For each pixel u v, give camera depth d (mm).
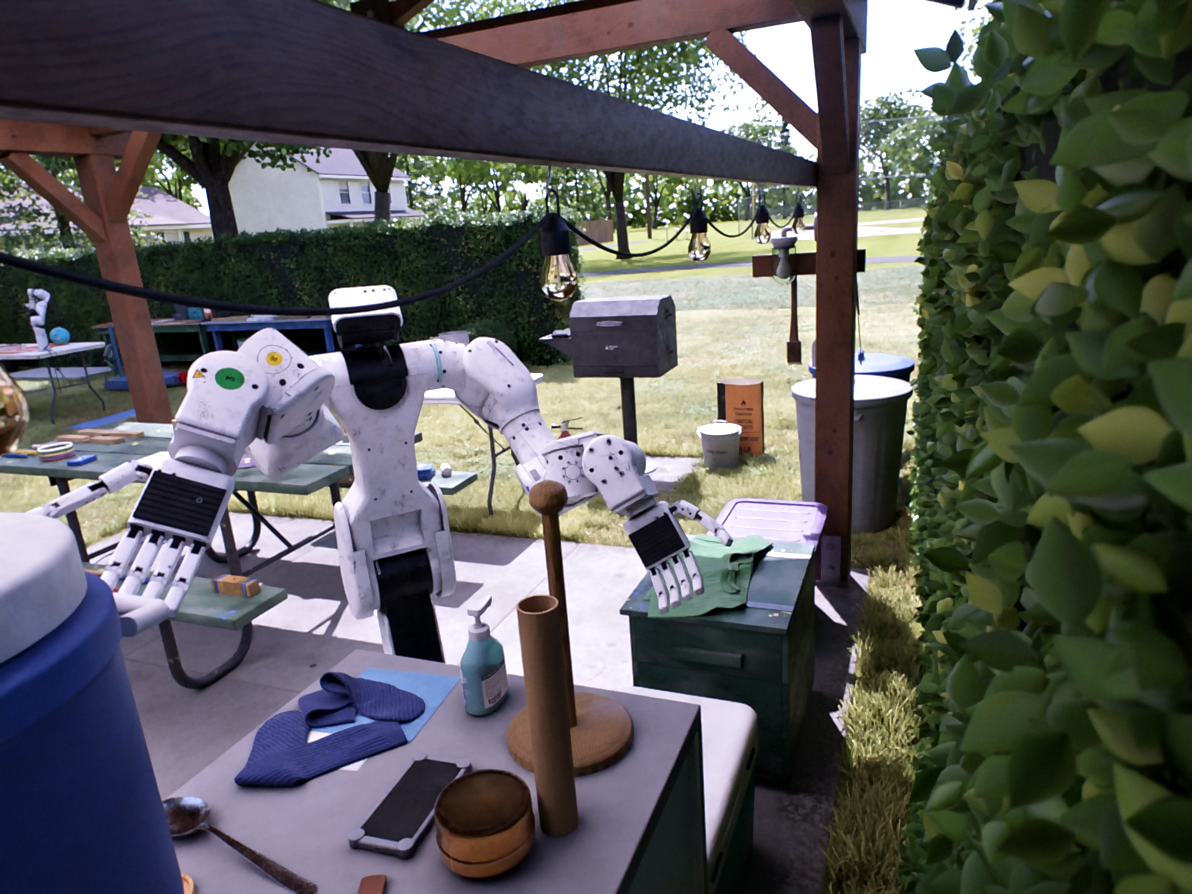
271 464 1127
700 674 2200
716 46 2986
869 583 3419
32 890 479
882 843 1962
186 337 11299
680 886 1110
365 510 1613
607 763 1011
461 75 709
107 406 8914
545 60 3248
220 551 4347
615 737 1038
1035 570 271
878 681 2553
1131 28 299
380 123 607
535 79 840
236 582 2664
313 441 1120
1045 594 267
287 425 953
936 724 1514
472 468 5462
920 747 1556
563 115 908
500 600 3510
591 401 7217
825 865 1971
